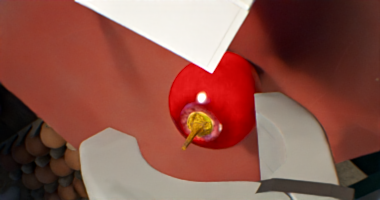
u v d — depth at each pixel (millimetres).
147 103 414
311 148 222
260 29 323
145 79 395
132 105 422
